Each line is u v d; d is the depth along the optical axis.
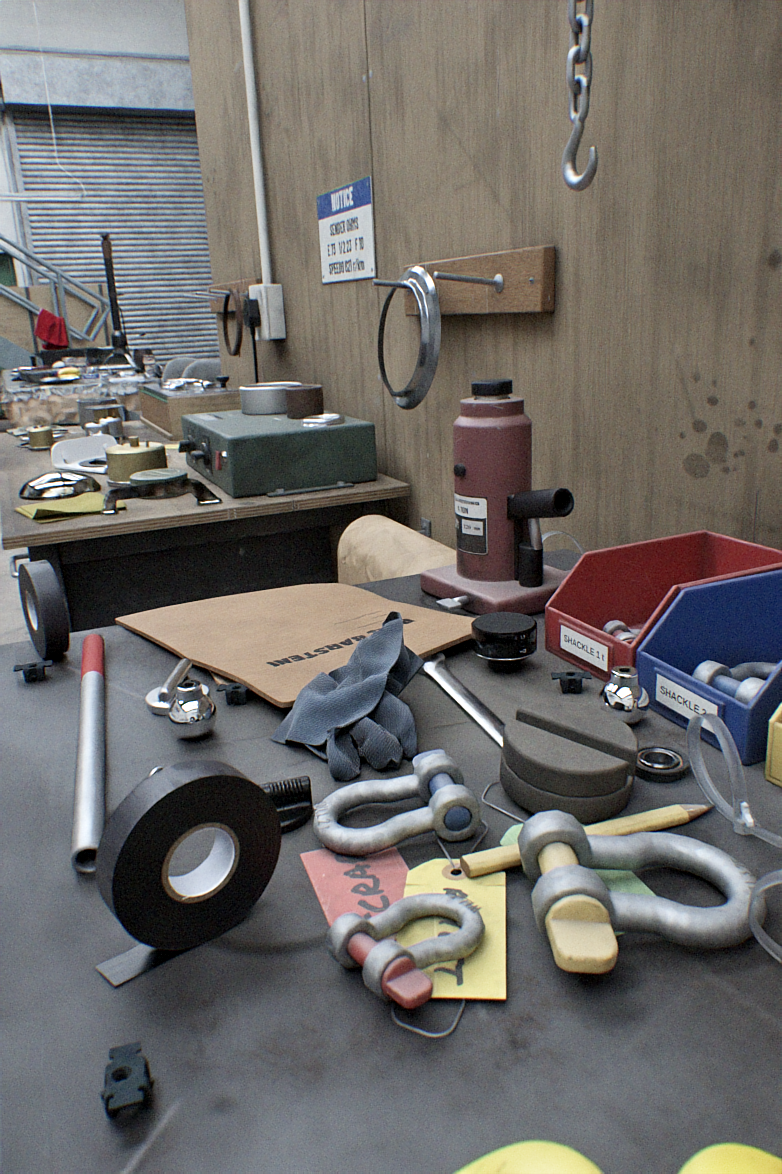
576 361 0.968
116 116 11.424
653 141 0.808
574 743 0.489
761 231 0.713
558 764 0.469
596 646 0.650
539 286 0.977
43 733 0.615
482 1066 0.331
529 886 0.430
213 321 12.539
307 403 1.498
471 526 0.817
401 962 0.352
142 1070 0.321
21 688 0.693
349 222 1.486
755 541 0.771
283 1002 0.365
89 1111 0.320
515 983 0.370
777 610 0.647
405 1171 0.292
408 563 1.122
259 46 1.771
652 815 0.470
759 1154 0.209
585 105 0.799
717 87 0.732
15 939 0.411
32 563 0.737
